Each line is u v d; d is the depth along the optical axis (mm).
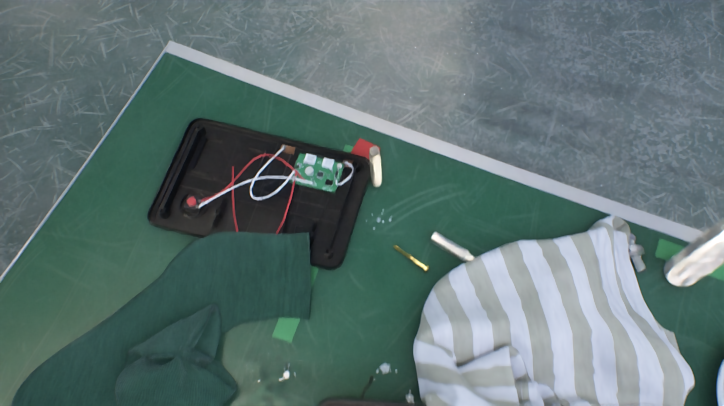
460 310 530
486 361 505
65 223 607
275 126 645
